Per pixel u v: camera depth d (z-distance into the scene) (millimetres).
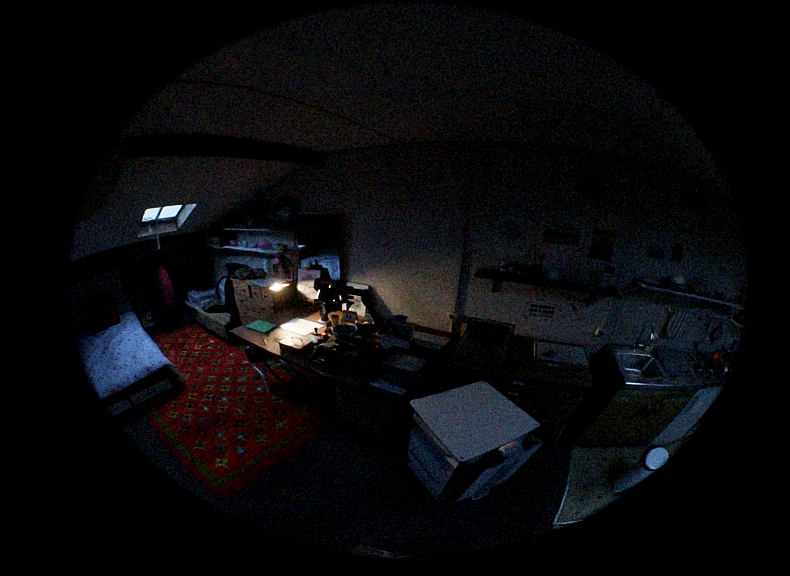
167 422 1264
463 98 892
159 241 2309
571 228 1565
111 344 1511
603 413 1239
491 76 638
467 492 838
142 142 707
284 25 240
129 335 1802
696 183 962
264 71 527
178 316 3212
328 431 1707
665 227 1238
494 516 864
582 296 1660
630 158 1184
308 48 426
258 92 693
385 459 1467
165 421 1263
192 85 427
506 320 1953
